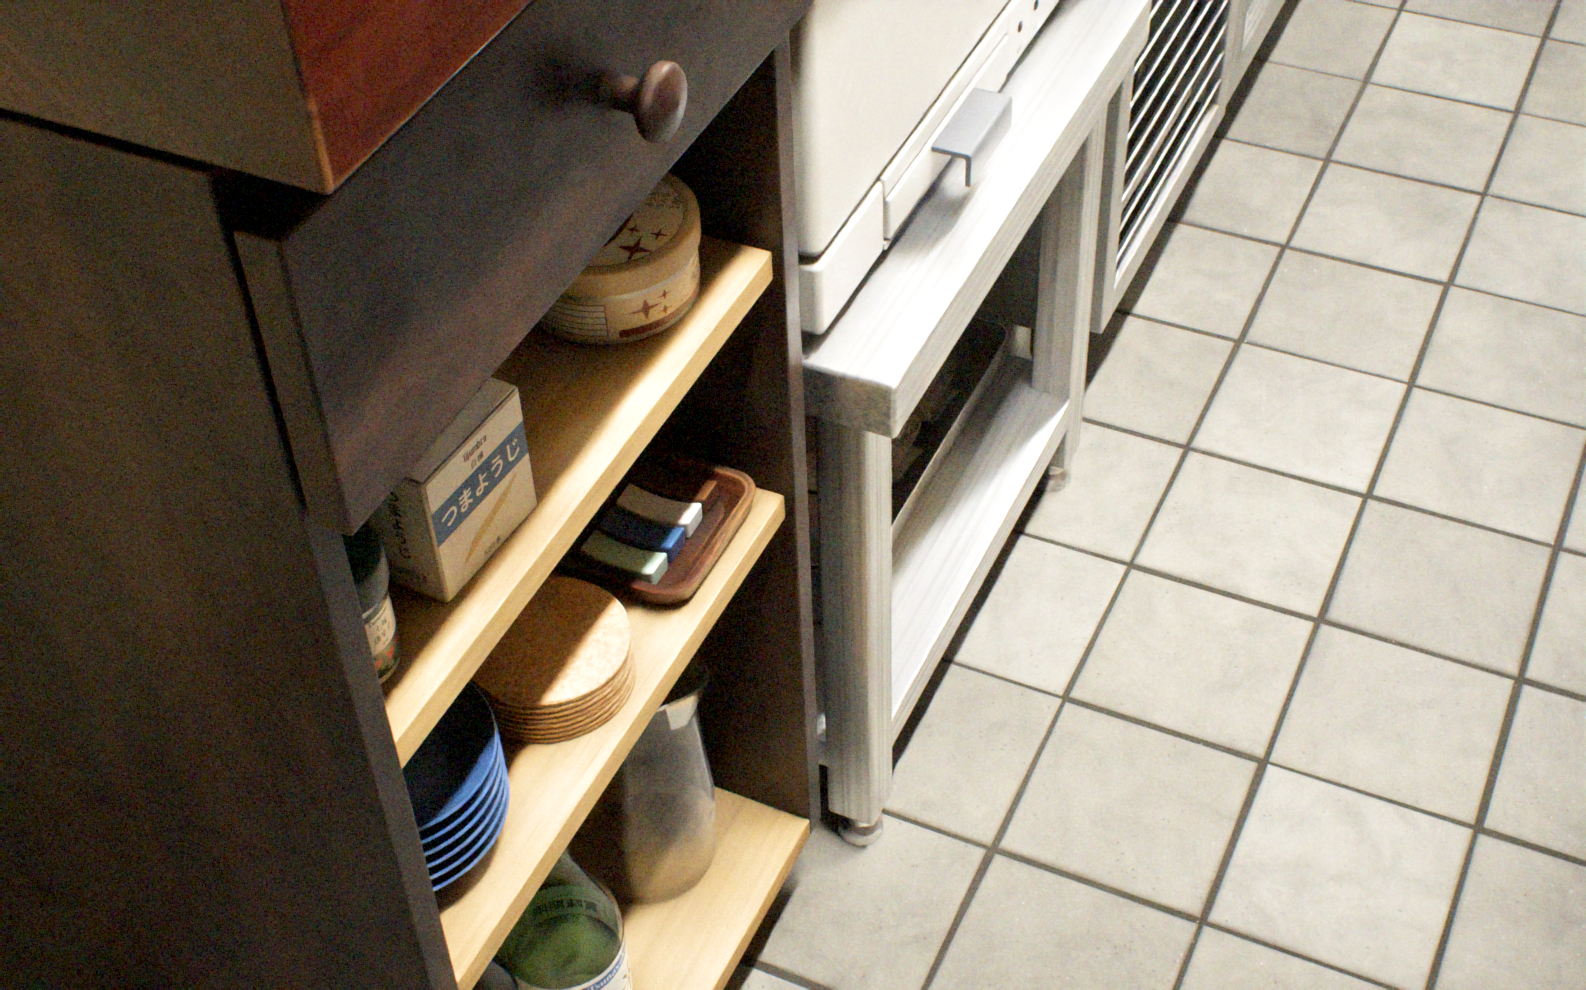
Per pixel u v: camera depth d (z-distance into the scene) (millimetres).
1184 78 1971
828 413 1208
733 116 1032
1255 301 1945
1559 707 1577
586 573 1138
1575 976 1407
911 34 1182
